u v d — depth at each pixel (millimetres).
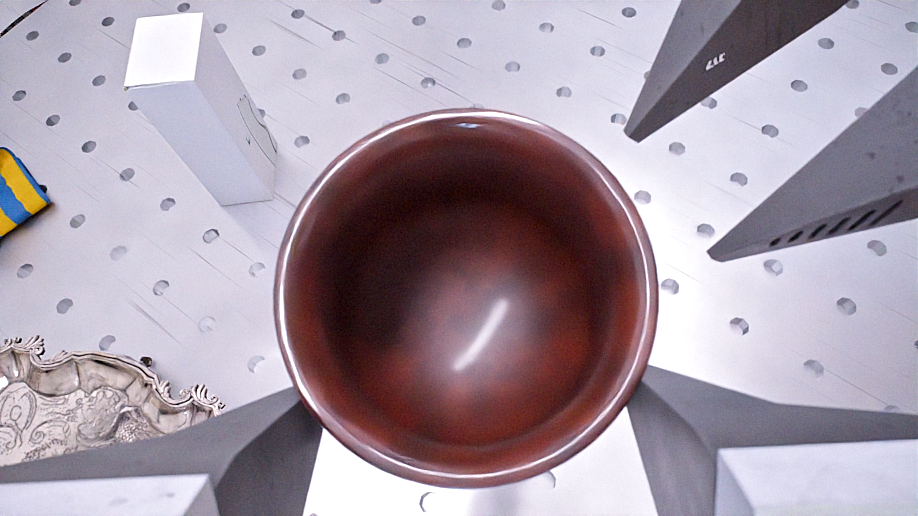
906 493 71
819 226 130
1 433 399
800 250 431
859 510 71
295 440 121
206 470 90
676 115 161
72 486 85
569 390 170
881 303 410
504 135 136
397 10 560
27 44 579
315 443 134
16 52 576
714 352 405
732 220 445
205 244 471
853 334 403
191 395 387
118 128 527
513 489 380
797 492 73
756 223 133
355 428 122
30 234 488
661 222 448
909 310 407
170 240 475
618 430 389
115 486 84
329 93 525
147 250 473
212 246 470
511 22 542
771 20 144
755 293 420
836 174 119
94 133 527
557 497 376
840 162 119
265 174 470
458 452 125
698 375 400
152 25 381
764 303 417
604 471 380
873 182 114
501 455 122
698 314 417
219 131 404
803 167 124
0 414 404
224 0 583
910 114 109
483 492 380
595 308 170
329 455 397
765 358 401
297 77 546
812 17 148
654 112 157
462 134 137
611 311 137
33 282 469
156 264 467
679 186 460
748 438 87
